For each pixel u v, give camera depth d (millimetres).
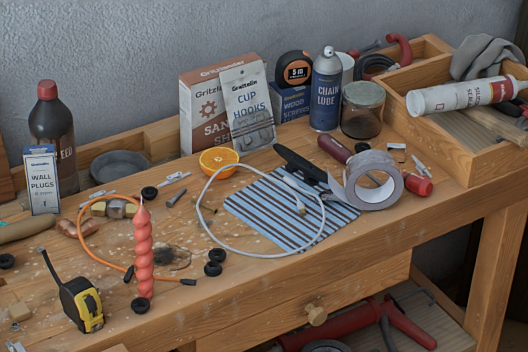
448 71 2212
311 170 1938
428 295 2431
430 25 2430
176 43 2066
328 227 1863
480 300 2240
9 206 1907
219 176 1940
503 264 2171
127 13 1971
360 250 1879
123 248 1811
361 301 2333
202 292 1734
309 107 2134
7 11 1837
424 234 1958
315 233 1849
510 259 2175
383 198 1895
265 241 1834
